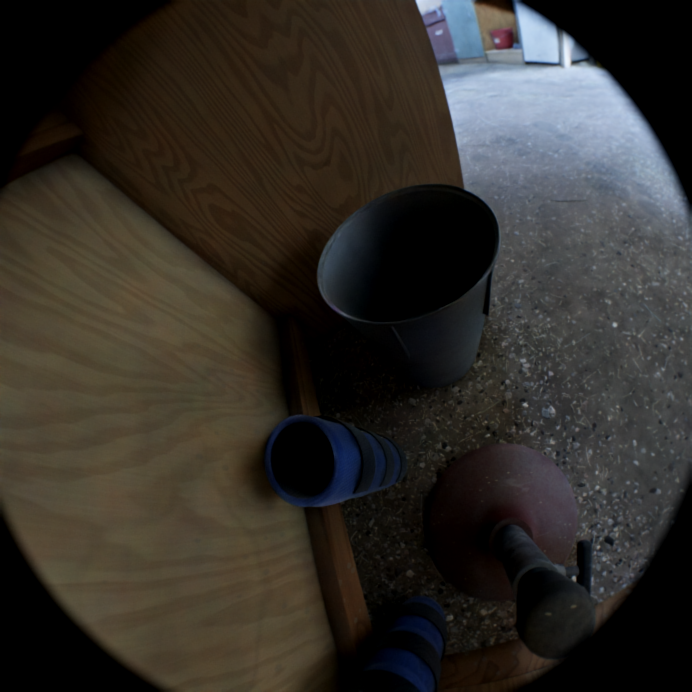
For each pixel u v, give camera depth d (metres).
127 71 0.137
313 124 0.289
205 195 0.330
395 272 0.495
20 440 0.083
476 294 0.232
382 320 0.544
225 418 0.316
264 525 0.273
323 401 0.641
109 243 0.229
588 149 0.484
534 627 0.067
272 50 0.187
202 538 0.192
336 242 0.382
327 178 0.368
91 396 0.158
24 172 0.103
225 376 0.357
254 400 0.395
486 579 0.251
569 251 0.437
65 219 0.166
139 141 0.221
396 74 0.240
